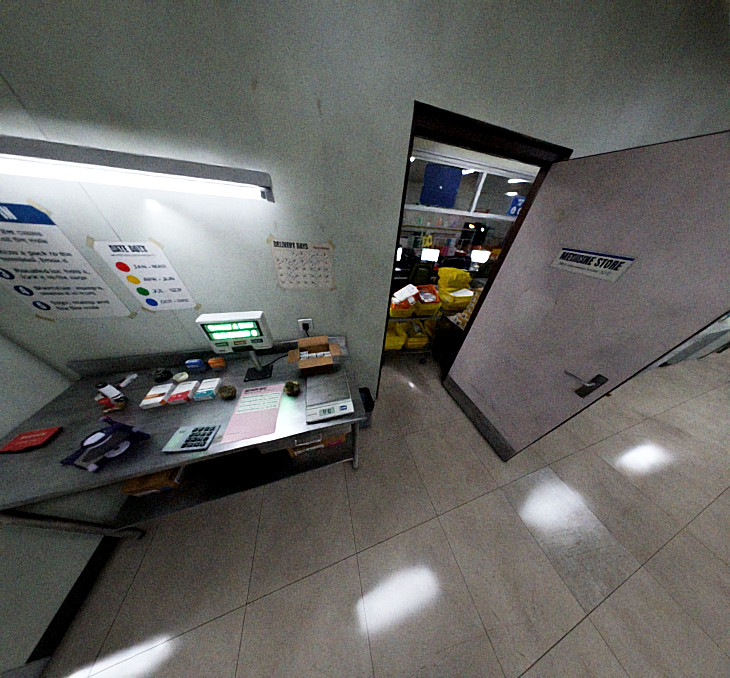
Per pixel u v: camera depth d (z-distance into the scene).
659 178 0.706
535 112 0.819
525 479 1.459
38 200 0.582
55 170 0.500
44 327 0.780
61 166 0.557
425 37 0.607
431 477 1.419
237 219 0.748
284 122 0.630
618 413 2.086
